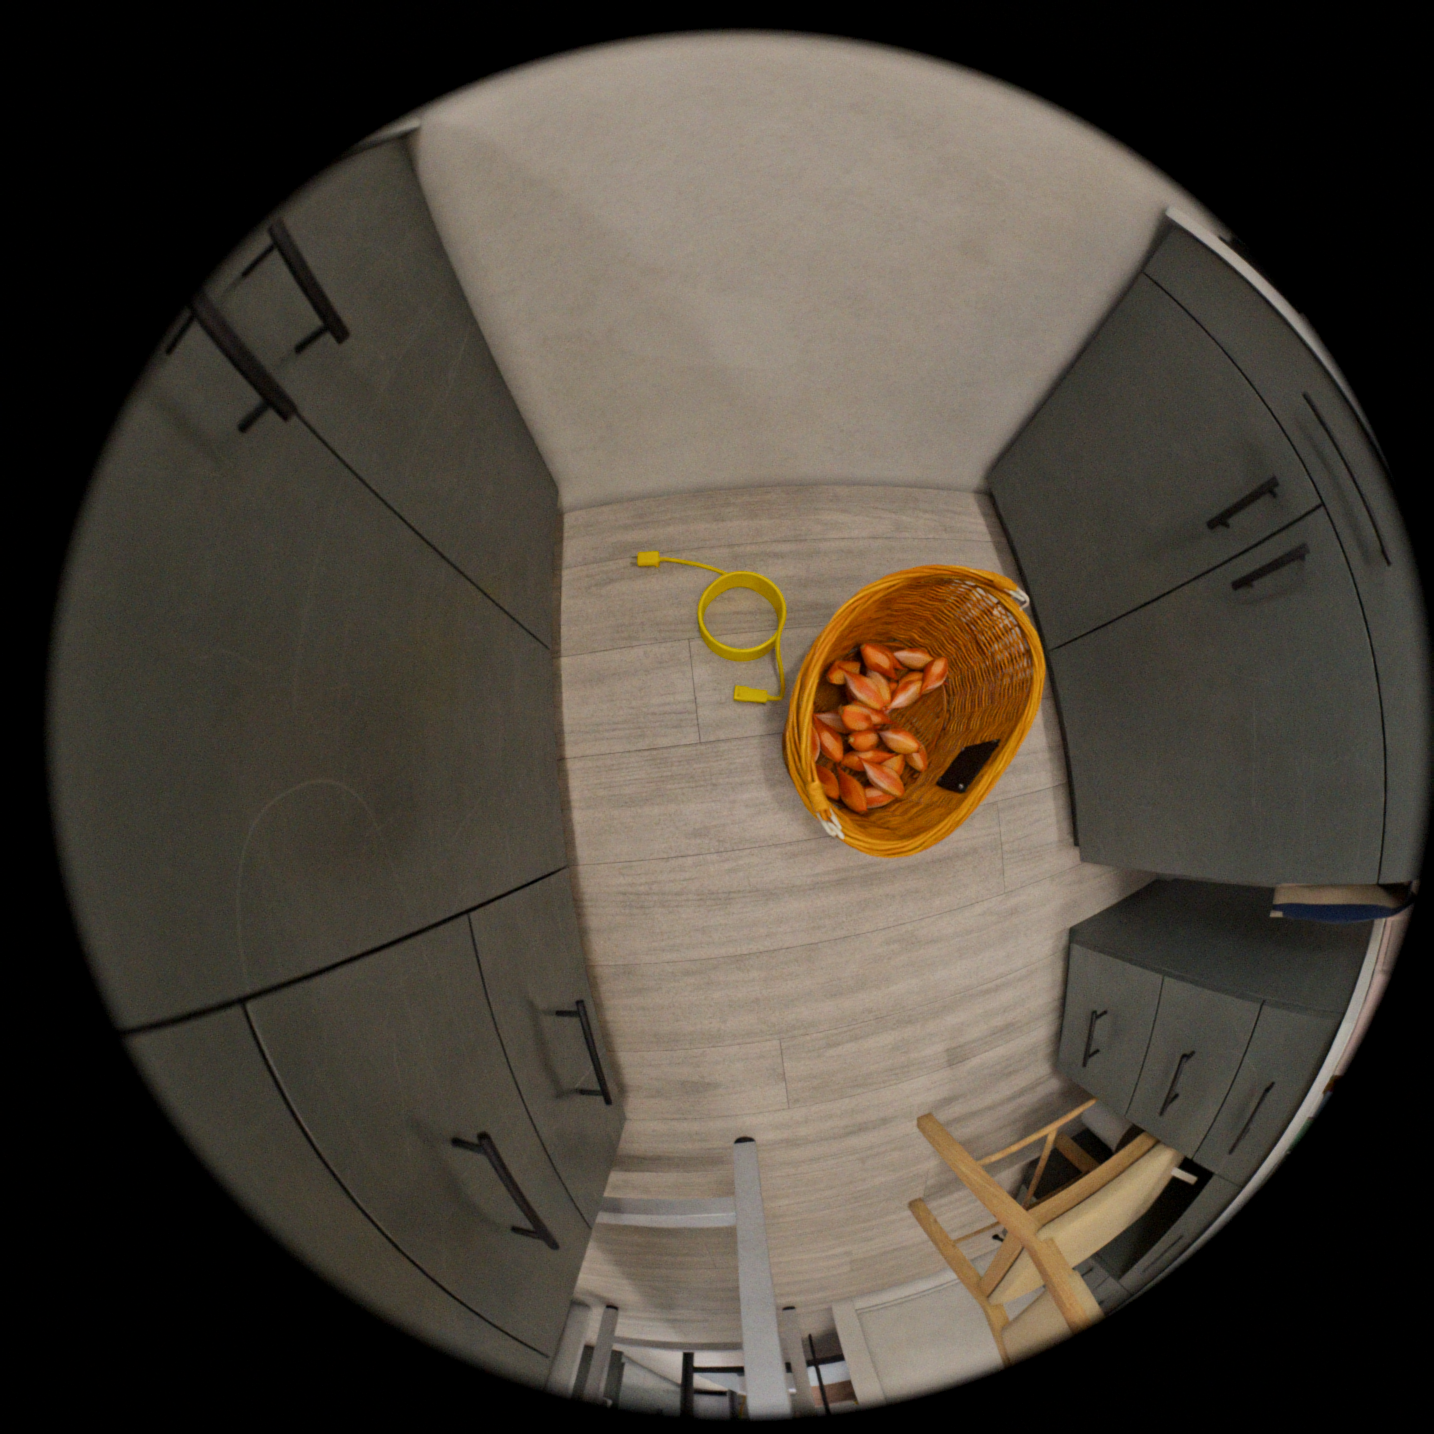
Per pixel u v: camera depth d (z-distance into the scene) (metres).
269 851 0.130
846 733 0.711
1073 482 0.523
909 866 0.715
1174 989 0.336
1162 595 0.409
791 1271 0.496
